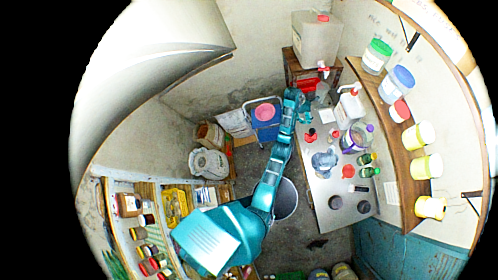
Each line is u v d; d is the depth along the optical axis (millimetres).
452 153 183
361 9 303
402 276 387
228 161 1742
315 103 986
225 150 1778
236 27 598
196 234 186
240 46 777
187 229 184
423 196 283
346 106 722
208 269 144
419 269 258
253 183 1735
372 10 250
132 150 591
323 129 943
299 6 504
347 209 817
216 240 194
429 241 245
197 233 188
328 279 1119
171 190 789
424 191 302
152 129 847
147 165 746
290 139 606
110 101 102
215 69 920
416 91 301
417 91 295
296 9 530
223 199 1419
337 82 963
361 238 1225
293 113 545
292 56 827
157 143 906
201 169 1314
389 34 274
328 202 799
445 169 223
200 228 199
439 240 181
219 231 211
